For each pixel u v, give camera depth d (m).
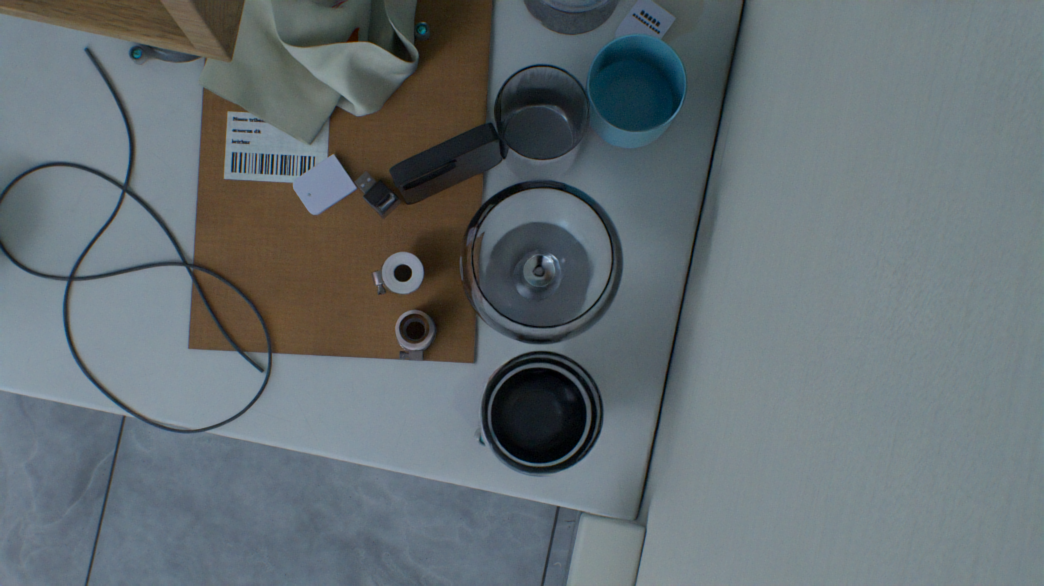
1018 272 0.551
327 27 1.630
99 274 1.683
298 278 1.678
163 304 1.681
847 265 0.850
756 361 1.097
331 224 1.681
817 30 1.140
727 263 1.378
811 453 0.841
